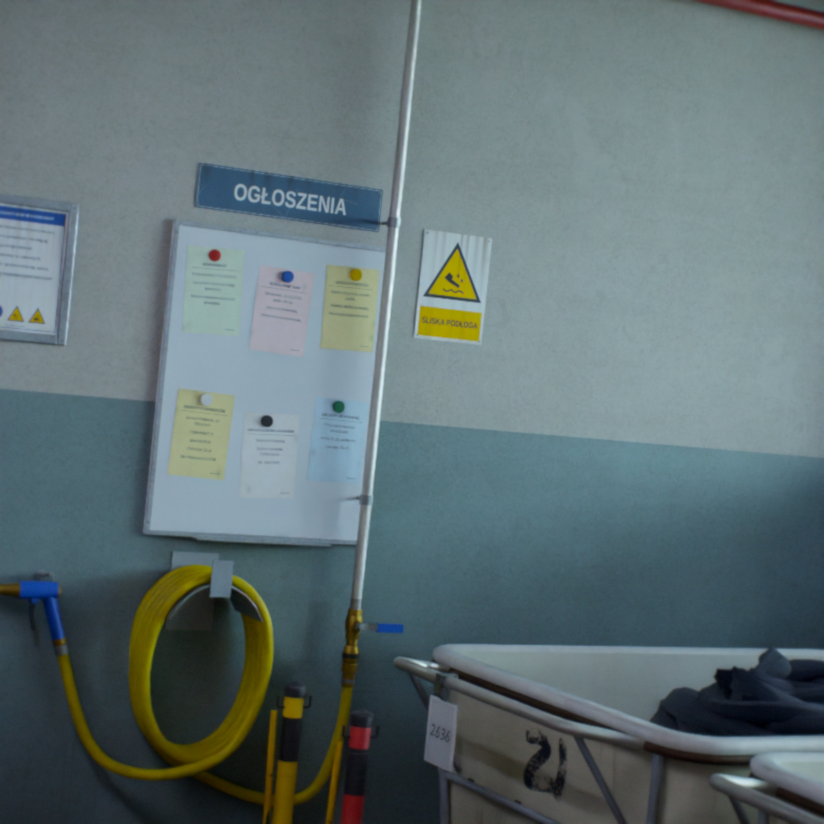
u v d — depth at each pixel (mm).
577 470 5025
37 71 4269
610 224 5020
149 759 4512
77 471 4378
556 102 4915
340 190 4639
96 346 4379
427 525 4823
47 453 4342
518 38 4848
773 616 5371
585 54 4946
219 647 4576
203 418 4502
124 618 4457
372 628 4647
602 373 5041
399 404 4761
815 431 5395
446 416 4827
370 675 4776
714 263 5188
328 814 3878
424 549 4824
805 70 5288
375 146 4679
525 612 4980
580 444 5024
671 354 5142
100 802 4461
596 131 4979
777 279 5293
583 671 4829
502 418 4905
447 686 4148
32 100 4268
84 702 4425
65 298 4325
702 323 5183
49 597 4309
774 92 5243
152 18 4387
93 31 4323
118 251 4388
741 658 5091
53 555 4365
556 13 4896
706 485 5228
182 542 4513
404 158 4639
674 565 5196
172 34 4412
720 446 5241
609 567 5095
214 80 4469
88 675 4425
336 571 4710
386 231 4710
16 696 4347
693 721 4433
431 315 4783
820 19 5134
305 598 4676
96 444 4395
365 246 4668
